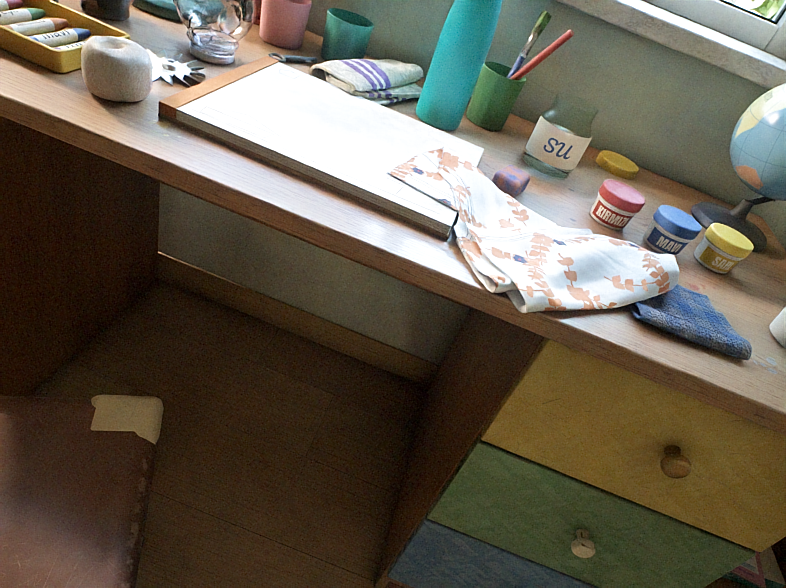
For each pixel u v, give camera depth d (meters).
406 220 0.567
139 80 0.561
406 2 0.912
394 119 0.732
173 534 0.960
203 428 1.133
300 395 1.275
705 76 0.873
